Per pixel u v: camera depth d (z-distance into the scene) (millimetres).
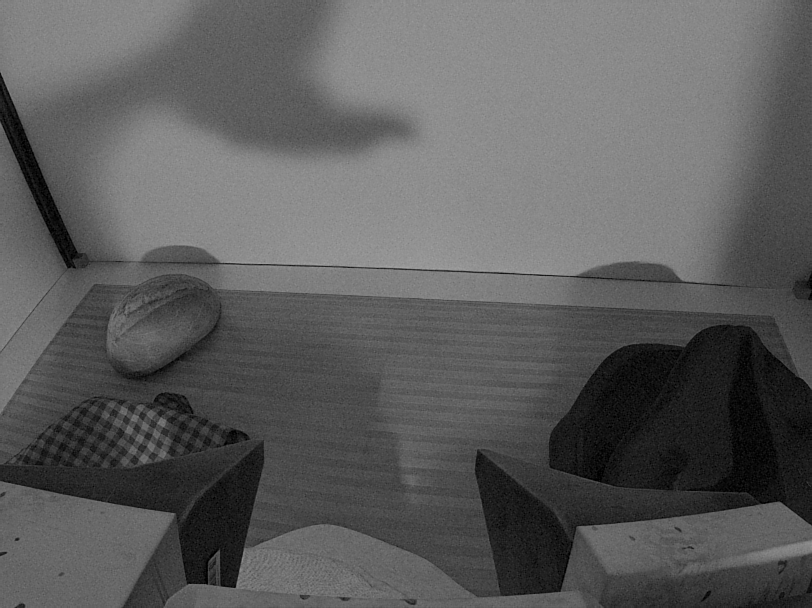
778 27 384
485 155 541
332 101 524
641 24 418
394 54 481
